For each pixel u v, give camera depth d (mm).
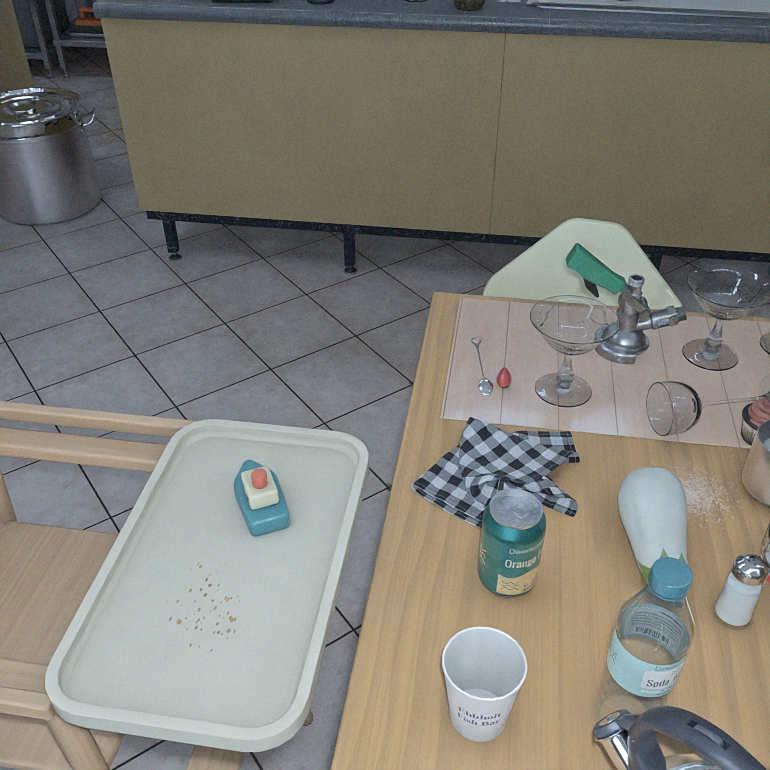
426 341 1298
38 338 2620
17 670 843
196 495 1017
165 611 882
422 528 992
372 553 1922
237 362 2512
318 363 2505
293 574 920
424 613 896
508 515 856
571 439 1113
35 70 4732
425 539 979
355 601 1816
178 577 918
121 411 2333
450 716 798
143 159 2723
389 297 2795
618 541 974
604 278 1194
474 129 2486
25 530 1229
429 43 2356
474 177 2578
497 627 882
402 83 2437
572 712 804
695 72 2290
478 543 973
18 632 1089
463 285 2853
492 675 805
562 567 944
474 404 1173
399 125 2516
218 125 2609
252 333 2633
